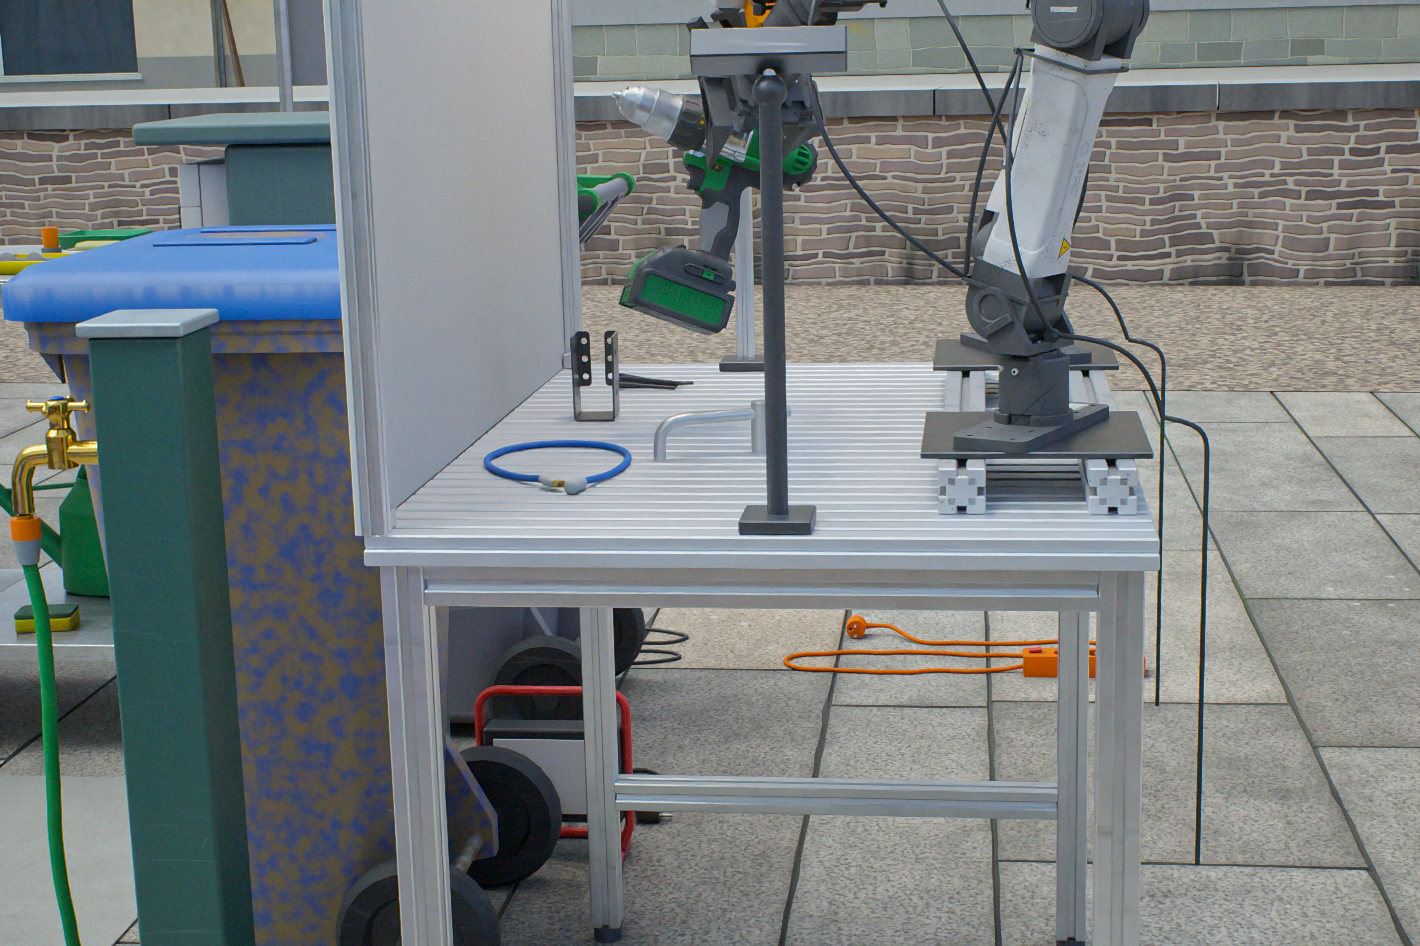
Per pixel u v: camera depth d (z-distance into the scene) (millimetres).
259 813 2595
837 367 2587
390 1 1866
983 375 2255
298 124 2863
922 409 2301
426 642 1807
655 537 1756
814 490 1912
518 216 2382
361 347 1753
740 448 2110
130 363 2229
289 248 2468
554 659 3446
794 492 1906
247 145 2896
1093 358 2310
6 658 3506
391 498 1871
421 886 1863
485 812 2866
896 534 1741
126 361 2229
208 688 2305
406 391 1919
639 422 2262
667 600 1772
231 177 2903
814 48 1679
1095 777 1783
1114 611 1727
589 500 1895
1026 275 1811
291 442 2458
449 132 2073
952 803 2688
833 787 2696
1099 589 1726
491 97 2250
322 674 2534
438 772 1854
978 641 4048
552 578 1780
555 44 2569
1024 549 1720
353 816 2582
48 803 2402
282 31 3774
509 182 2336
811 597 1756
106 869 3056
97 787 3393
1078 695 2630
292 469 2467
